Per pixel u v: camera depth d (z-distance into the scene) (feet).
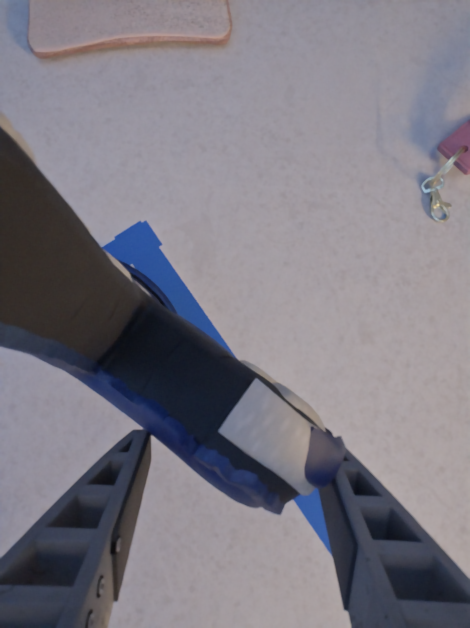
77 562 0.320
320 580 0.954
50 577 0.324
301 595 0.948
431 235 1.113
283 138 1.161
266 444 0.342
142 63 1.200
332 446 0.362
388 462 1.004
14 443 1.002
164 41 1.191
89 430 1.009
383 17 1.237
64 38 1.154
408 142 1.163
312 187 1.135
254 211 1.120
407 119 1.176
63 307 0.259
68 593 0.273
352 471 0.410
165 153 1.148
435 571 0.314
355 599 0.325
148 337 0.485
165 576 0.952
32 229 0.191
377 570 0.299
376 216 1.121
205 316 1.064
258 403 0.351
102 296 0.307
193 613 0.939
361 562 0.314
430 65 1.209
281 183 1.136
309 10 1.239
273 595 0.947
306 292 1.080
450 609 0.274
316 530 0.973
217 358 0.428
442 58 1.214
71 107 1.171
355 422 1.020
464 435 1.017
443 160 1.154
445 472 1.001
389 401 1.030
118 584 0.339
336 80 1.197
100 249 0.282
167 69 1.197
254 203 1.124
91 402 1.022
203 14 1.171
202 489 0.987
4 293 0.200
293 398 0.375
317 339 1.057
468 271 1.095
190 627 0.934
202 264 1.090
